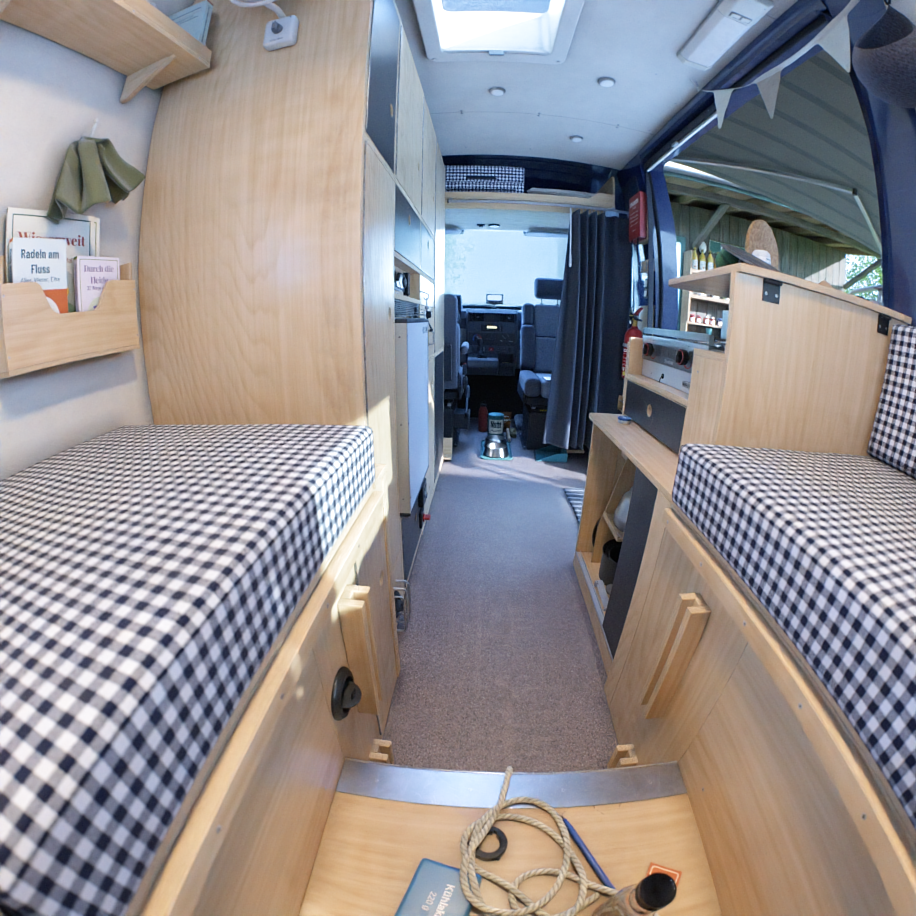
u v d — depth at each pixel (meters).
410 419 1.161
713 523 0.508
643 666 0.727
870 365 0.541
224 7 0.481
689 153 1.868
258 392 0.801
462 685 0.982
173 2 0.419
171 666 0.199
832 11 0.294
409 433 1.154
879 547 0.278
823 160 1.275
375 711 0.630
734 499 0.458
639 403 1.148
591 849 0.397
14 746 0.103
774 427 0.609
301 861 0.344
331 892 0.338
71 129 0.398
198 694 0.222
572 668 1.025
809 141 1.186
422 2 0.703
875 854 0.113
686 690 0.542
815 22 0.361
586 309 2.262
